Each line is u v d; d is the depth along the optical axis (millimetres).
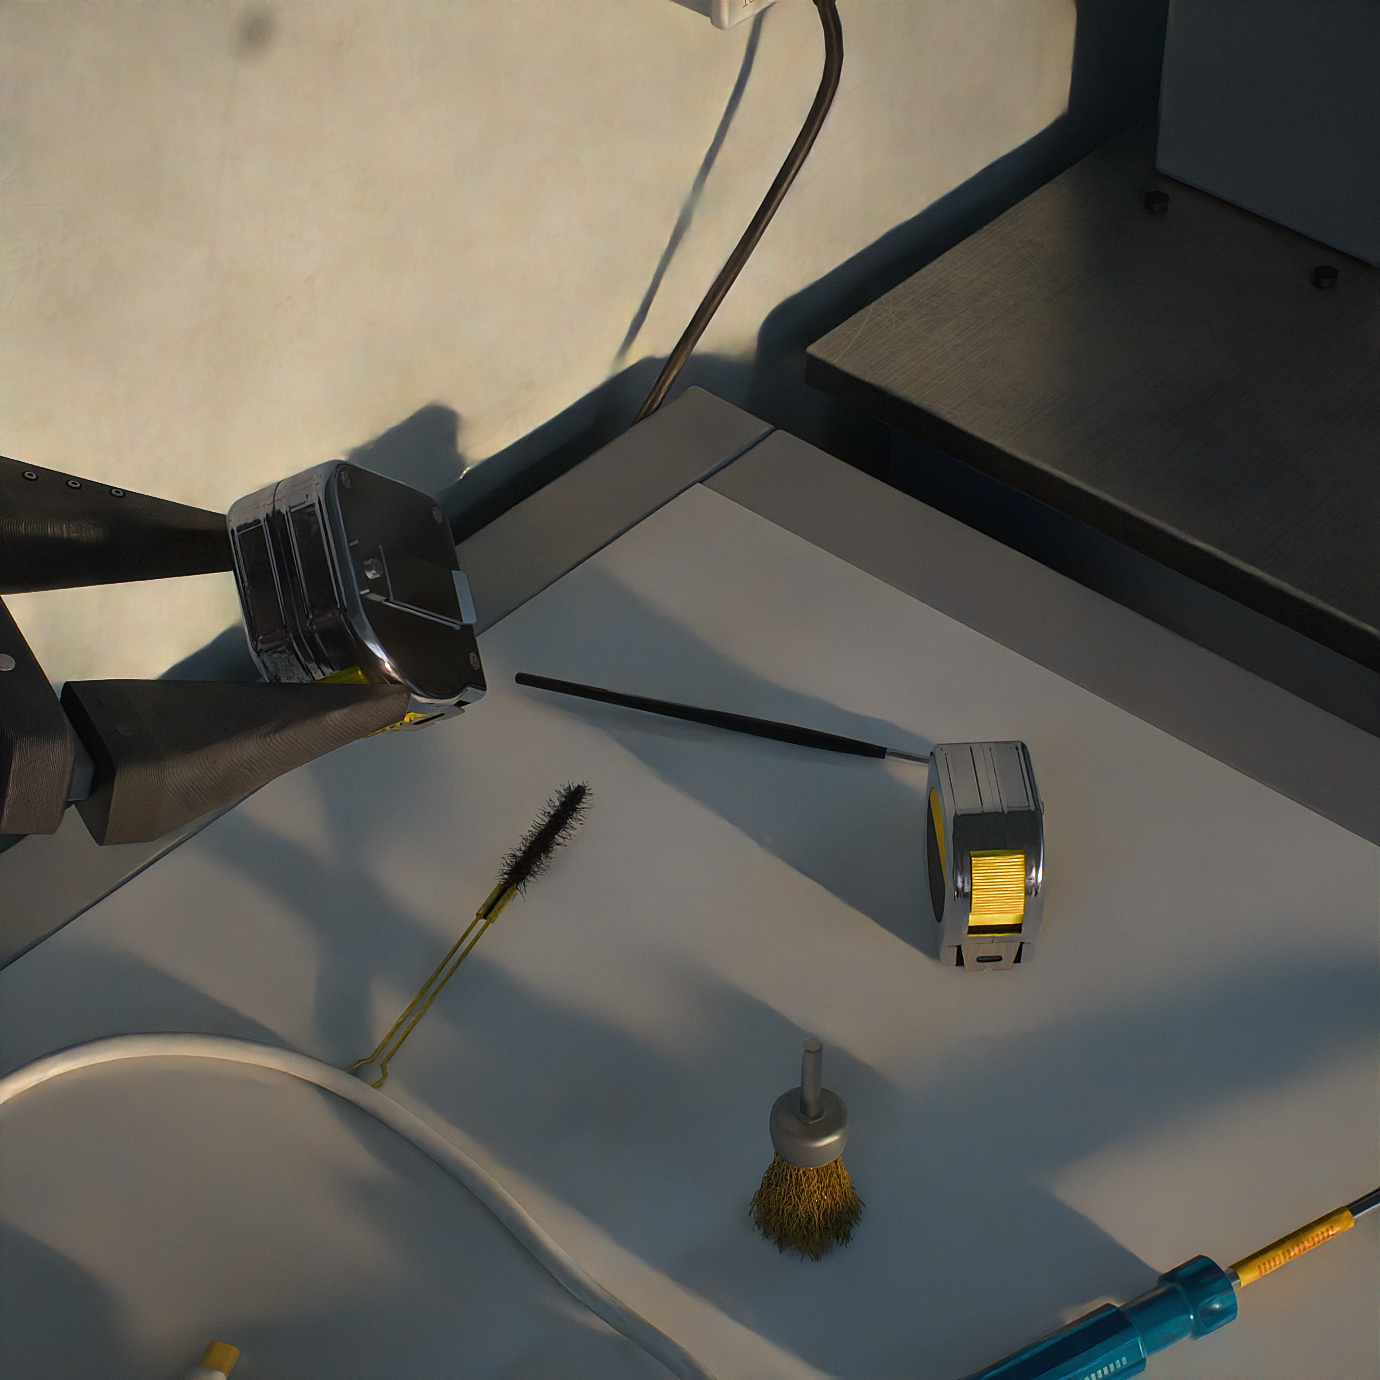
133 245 1113
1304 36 1418
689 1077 1074
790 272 1437
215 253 1146
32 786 722
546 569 1269
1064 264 1461
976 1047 1084
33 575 808
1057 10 1513
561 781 1179
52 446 1126
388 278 1226
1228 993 1103
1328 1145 1053
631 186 1318
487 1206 1029
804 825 1163
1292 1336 996
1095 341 1417
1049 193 1504
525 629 1242
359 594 784
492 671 1224
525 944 1119
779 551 1277
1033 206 1496
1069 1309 1004
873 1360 989
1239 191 1486
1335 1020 1094
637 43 1279
